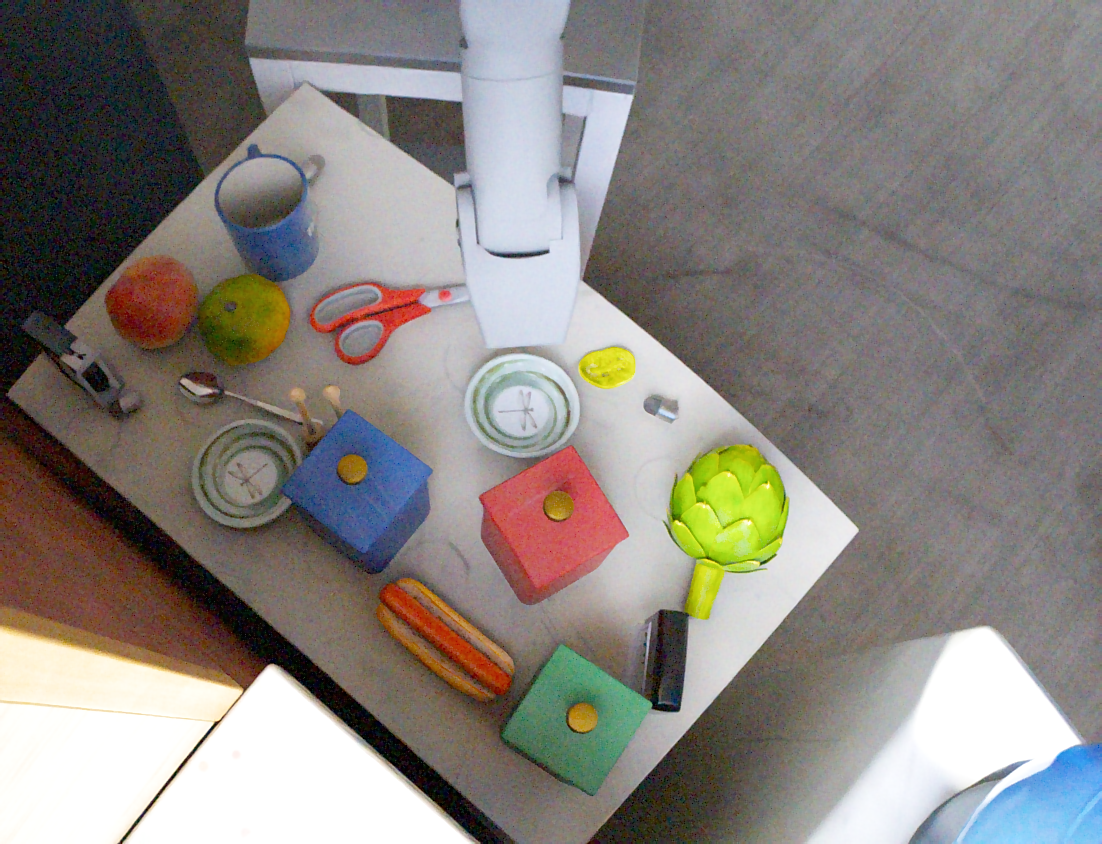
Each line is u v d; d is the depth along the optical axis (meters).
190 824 0.439
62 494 0.598
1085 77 1.356
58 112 0.851
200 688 0.362
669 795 1.011
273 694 0.431
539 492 0.578
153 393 0.666
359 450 0.574
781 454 0.673
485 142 0.438
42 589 0.266
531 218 0.481
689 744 1.116
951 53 1.350
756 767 0.801
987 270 1.399
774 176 1.382
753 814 0.716
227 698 0.413
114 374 0.636
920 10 1.341
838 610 1.487
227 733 0.433
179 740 0.400
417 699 0.698
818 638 1.493
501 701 0.698
